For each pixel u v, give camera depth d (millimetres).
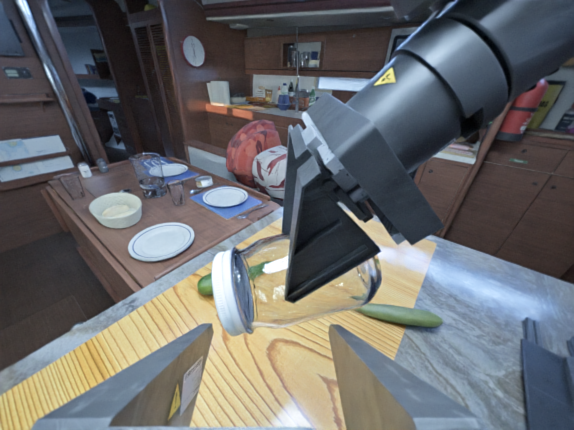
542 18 87
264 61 2700
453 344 454
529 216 1513
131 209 1013
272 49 2575
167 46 2179
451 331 477
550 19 87
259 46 2661
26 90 1610
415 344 452
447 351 442
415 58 106
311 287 158
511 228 1597
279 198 1290
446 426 59
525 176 1448
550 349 450
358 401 99
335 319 492
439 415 62
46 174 1790
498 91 98
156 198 1114
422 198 105
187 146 1834
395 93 109
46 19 1559
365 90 121
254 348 436
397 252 685
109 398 67
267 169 1219
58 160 1847
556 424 331
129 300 520
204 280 507
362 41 2015
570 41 91
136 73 3256
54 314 1365
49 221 1960
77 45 4202
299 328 473
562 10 86
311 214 123
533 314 517
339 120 110
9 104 1574
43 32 1577
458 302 539
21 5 1414
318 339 454
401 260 656
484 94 99
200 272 596
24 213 1823
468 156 1363
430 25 105
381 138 89
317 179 112
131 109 3354
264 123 1400
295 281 154
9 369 395
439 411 64
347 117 105
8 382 379
